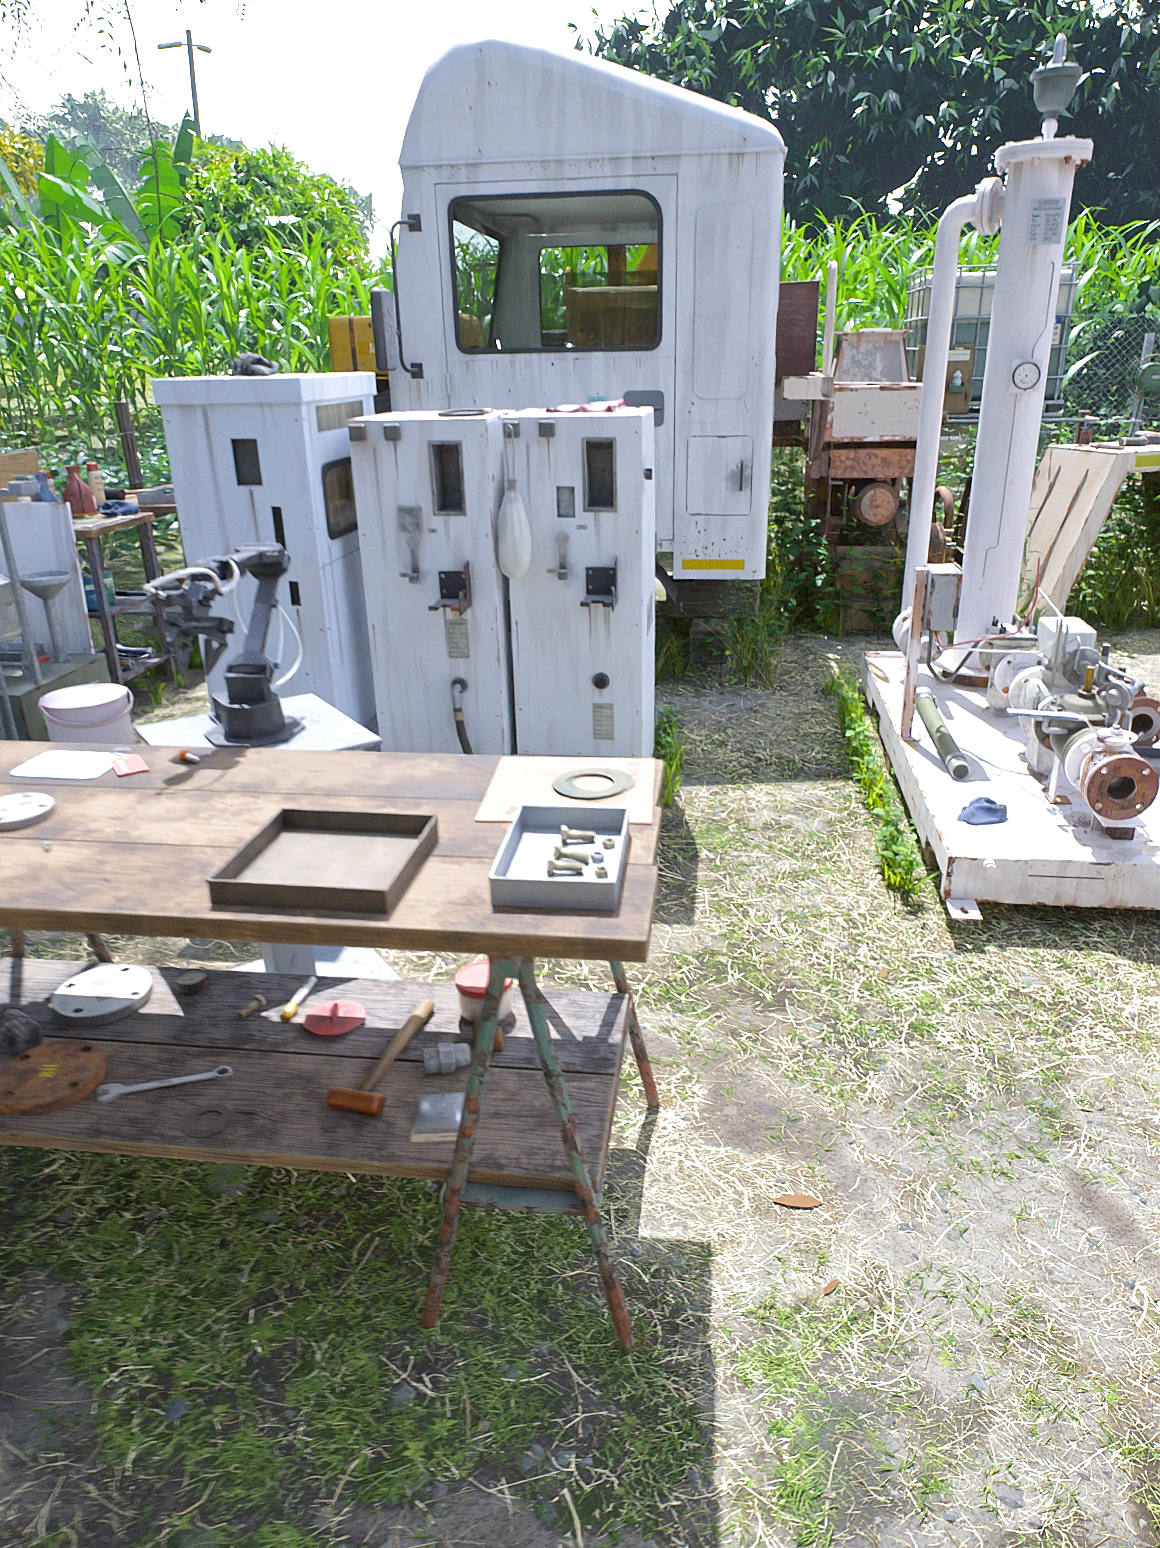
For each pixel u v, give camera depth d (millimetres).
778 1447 1561
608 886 1463
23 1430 1611
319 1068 1931
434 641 3450
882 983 2694
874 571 5921
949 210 4009
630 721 3551
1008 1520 1461
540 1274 1867
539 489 3300
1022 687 3628
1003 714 4056
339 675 3433
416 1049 1979
